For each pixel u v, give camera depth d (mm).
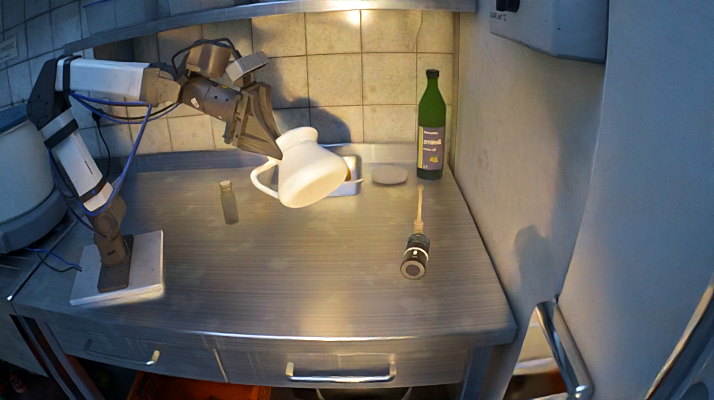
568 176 470
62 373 795
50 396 1088
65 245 847
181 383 1224
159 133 1199
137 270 751
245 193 1080
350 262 805
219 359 707
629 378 208
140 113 1167
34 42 1022
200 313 670
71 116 633
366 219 948
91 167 664
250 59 620
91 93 1127
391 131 1205
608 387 233
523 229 634
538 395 310
